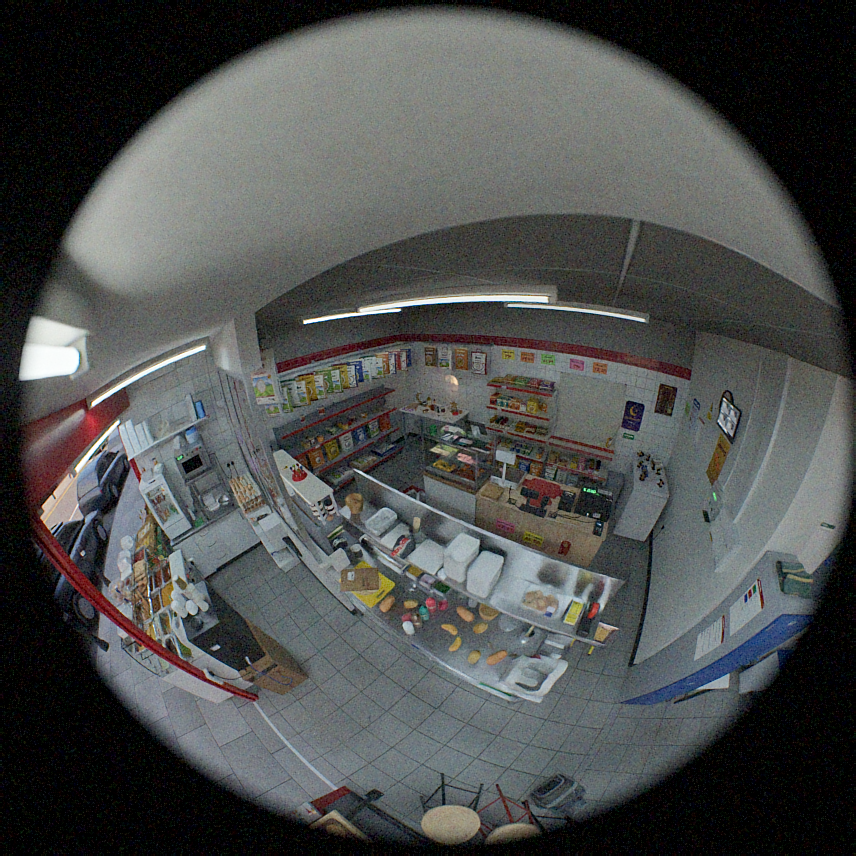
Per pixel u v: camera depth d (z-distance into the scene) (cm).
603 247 32.8
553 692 112.1
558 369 334.2
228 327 104.6
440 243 43.0
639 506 236.8
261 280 45.0
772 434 43.9
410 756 62.8
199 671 47.4
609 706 73.8
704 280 25.2
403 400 532.4
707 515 113.8
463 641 117.8
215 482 248.1
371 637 183.4
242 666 79.3
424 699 123.4
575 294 132.0
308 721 79.6
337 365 338.4
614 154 7.0
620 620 160.0
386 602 140.7
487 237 38.5
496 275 87.3
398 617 135.3
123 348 29.0
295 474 179.5
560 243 36.7
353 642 175.7
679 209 9.5
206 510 222.6
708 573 79.4
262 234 21.3
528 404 351.0
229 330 104.0
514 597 106.0
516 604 102.0
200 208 8.4
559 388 339.7
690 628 65.0
